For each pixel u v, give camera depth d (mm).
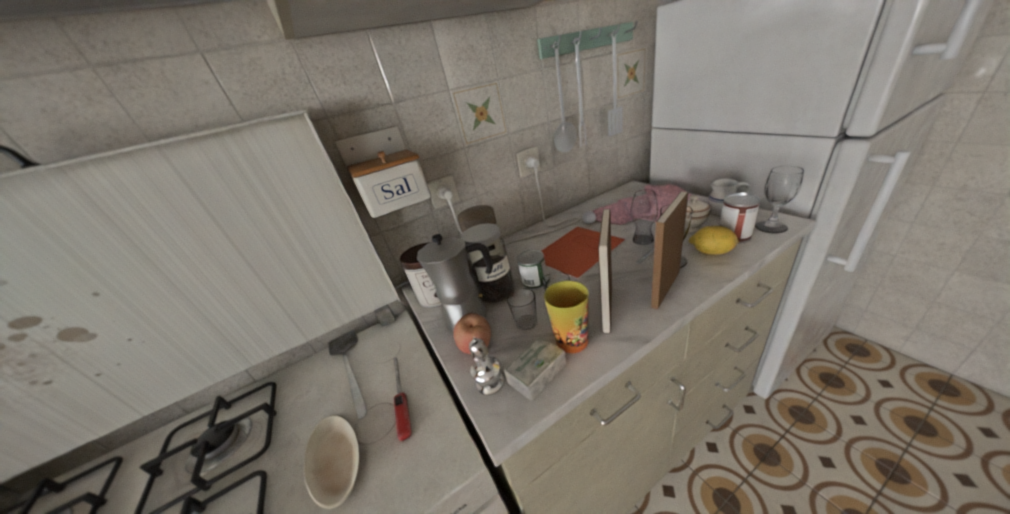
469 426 1377
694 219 858
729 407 1178
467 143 896
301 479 569
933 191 1109
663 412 824
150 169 563
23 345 564
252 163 632
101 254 572
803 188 872
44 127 520
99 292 589
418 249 800
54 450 642
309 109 687
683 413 916
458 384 596
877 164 826
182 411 781
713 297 674
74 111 529
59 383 608
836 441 1145
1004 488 966
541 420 508
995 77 922
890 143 814
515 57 874
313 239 739
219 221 639
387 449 588
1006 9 867
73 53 508
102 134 554
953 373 1262
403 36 724
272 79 639
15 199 500
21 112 503
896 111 742
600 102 1081
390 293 891
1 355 555
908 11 613
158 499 585
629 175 1298
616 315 674
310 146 670
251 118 645
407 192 746
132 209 570
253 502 550
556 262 882
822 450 1129
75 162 517
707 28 904
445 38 770
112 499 602
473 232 732
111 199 553
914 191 1146
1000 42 894
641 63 1109
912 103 782
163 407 712
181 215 607
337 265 789
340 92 704
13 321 547
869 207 954
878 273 1326
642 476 942
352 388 716
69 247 549
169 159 571
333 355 833
